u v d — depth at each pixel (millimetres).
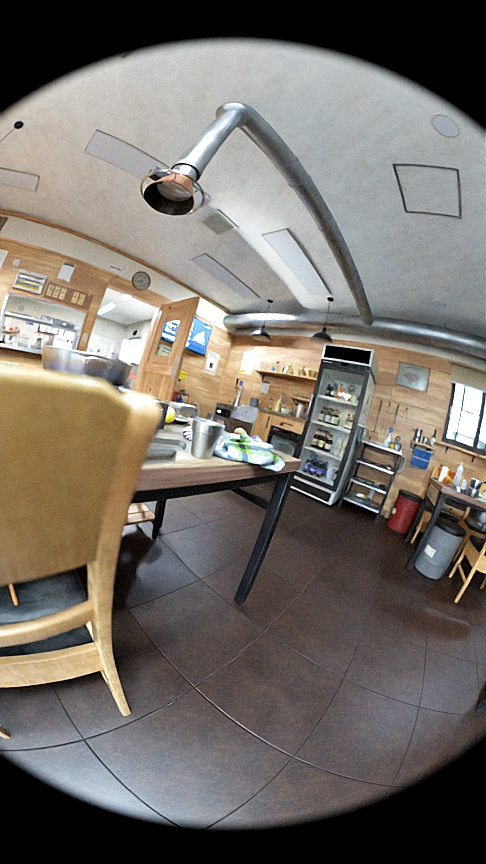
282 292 2878
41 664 170
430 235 910
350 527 2019
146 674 438
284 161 688
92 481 138
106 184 1080
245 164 908
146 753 158
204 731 277
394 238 1165
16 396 74
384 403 2649
